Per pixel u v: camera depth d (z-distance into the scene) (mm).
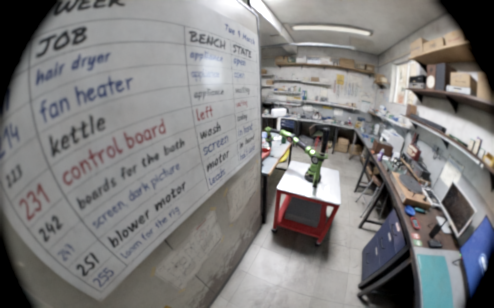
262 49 3288
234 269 1172
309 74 3133
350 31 1309
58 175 124
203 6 290
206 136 535
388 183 945
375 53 1883
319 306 812
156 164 369
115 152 251
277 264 1235
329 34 1781
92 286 165
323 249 1307
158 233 406
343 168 2708
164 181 406
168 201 432
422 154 937
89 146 188
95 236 209
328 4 862
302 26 1608
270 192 2205
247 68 656
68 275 107
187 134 450
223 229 835
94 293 163
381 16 616
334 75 2827
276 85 3717
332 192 1112
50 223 97
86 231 187
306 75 3185
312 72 3066
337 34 1681
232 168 762
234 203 894
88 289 149
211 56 429
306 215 1362
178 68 338
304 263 1207
